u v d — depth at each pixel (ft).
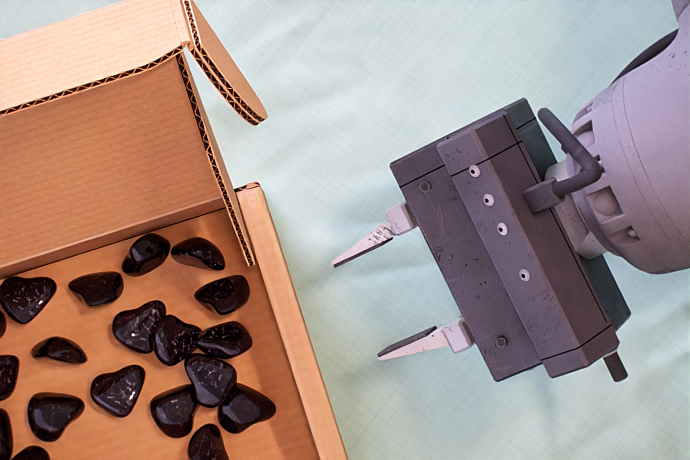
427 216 3.051
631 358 3.423
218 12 3.460
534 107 3.451
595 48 3.459
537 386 3.419
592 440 3.413
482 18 3.461
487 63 3.456
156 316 3.369
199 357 3.349
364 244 3.145
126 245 3.421
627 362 3.422
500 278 3.022
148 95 2.905
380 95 3.452
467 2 3.463
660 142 2.762
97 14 2.697
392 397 3.416
